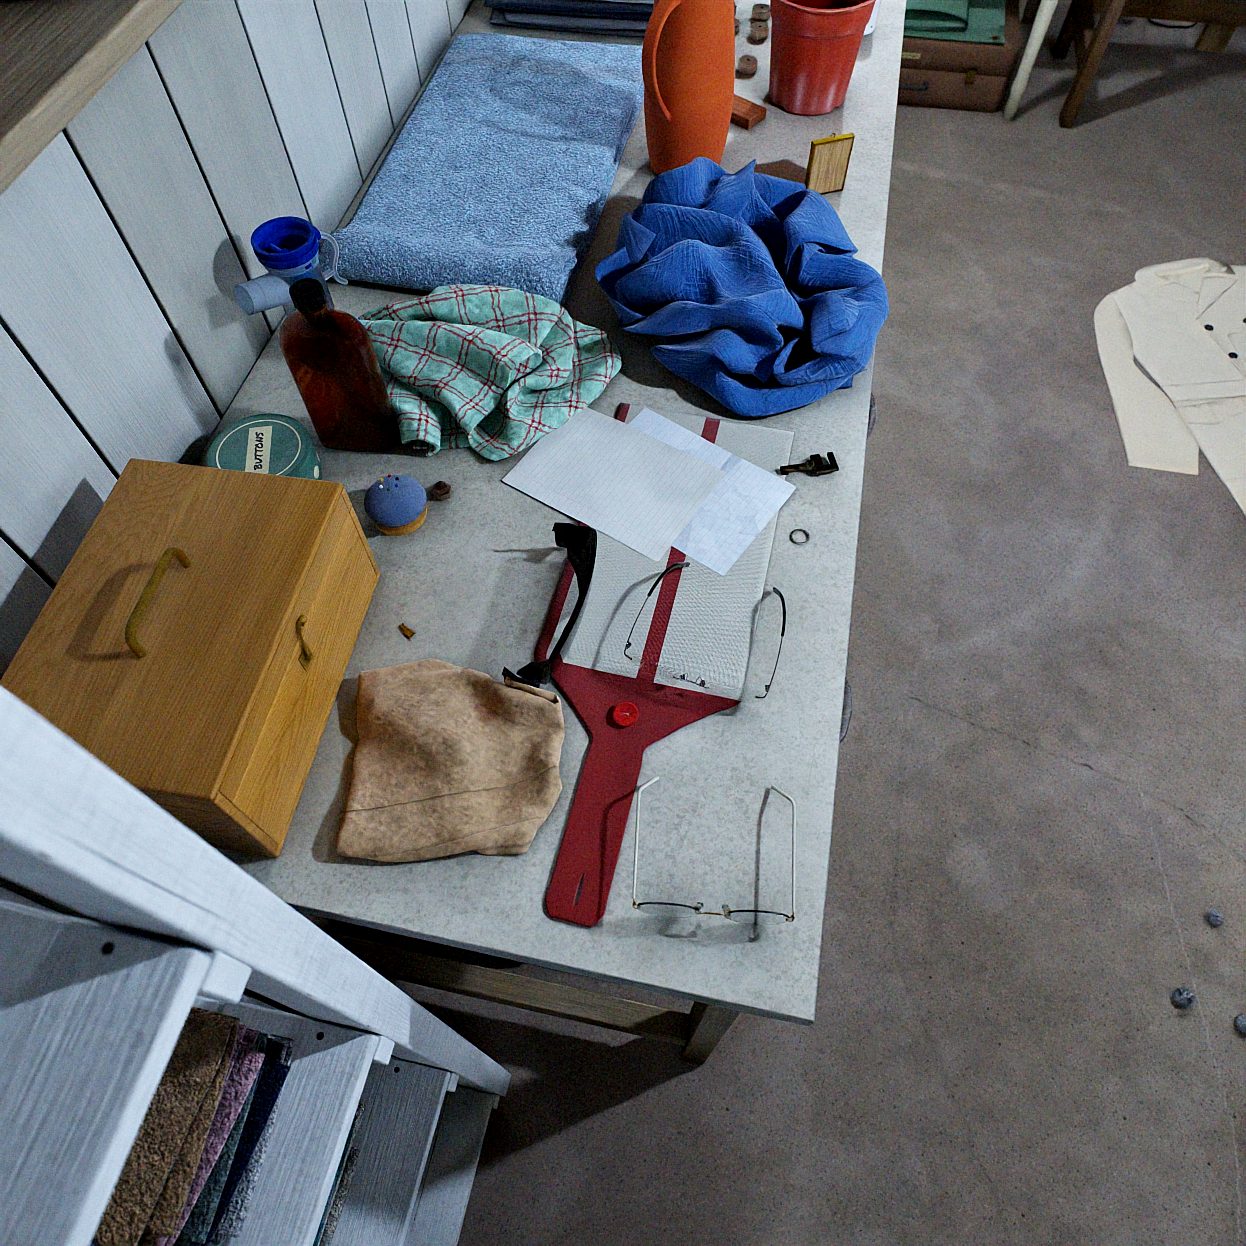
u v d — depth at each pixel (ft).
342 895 2.530
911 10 9.238
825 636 2.955
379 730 2.721
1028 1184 4.521
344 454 3.400
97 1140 1.253
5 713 0.916
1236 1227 4.417
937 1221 4.445
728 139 4.466
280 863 2.580
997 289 8.096
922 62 9.294
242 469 3.161
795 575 3.084
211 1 3.047
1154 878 5.316
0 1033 1.327
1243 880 5.303
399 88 4.525
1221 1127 4.642
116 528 2.609
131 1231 1.868
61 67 1.696
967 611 6.308
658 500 3.252
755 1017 4.944
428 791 2.624
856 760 5.731
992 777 5.659
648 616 2.997
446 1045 3.158
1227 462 6.961
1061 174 8.998
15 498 2.594
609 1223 4.457
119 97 2.718
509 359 3.344
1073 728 5.829
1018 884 5.307
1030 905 5.242
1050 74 9.979
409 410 3.324
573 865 2.557
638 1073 4.806
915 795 5.603
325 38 3.782
